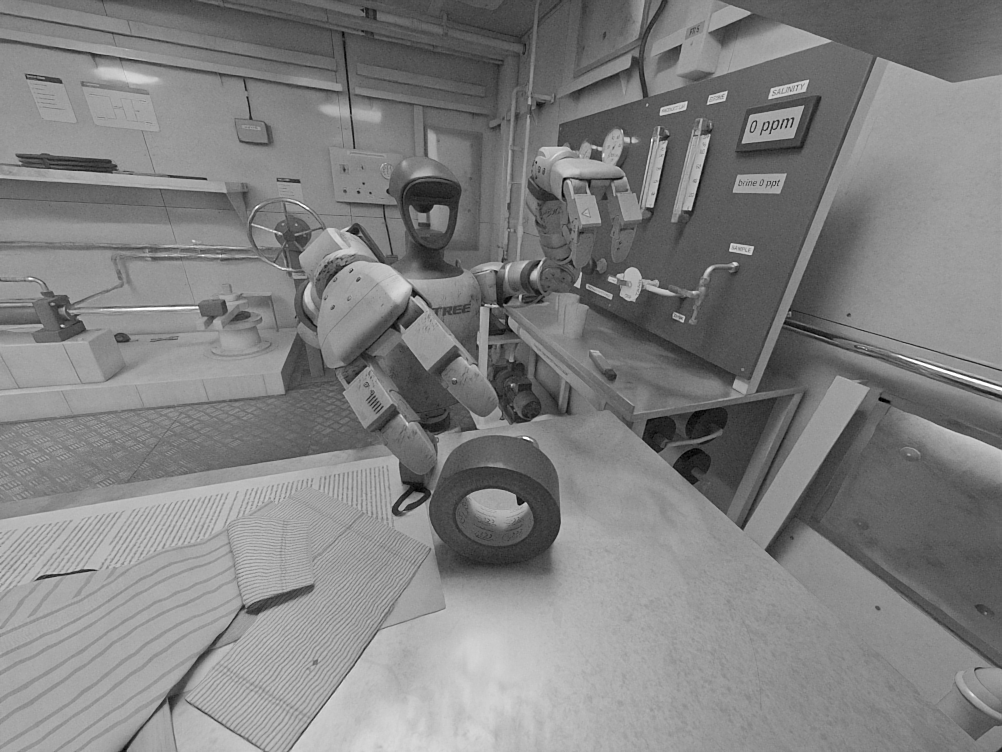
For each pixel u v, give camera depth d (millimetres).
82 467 1687
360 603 331
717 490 1268
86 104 2143
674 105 967
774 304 774
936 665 765
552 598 352
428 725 262
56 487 1573
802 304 966
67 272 2417
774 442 1015
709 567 395
